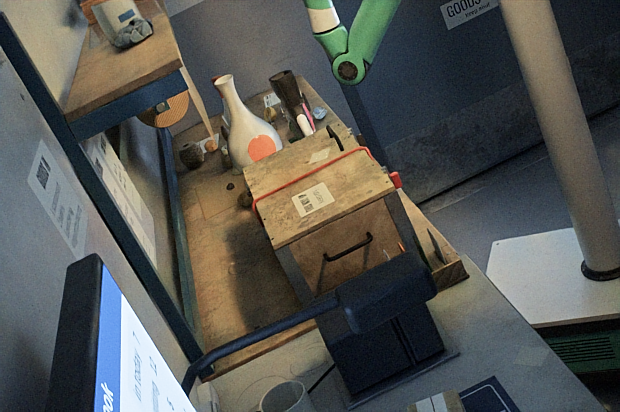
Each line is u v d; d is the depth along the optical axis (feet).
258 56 11.129
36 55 5.873
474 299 4.998
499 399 4.195
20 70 4.812
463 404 4.272
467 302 5.002
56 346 2.535
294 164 6.726
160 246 7.029
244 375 5.331
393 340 4.582
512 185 12.170
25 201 3.634
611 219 7.708
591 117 12.909
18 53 4.778
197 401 5.034
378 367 4.626
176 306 5.553
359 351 4.566
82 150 5.045
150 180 8.284
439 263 5.211
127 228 5.269
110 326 2.748
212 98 11.212
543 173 12.092
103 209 5.196
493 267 8.843
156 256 6.632
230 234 7.597
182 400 3.225
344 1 11.517
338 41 7.596
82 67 6.092
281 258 5.685
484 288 5.050
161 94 5.012
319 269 5.773
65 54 7.031
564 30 12.270
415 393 4.503
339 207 5.717
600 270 7.931
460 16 11.892
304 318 3.586
